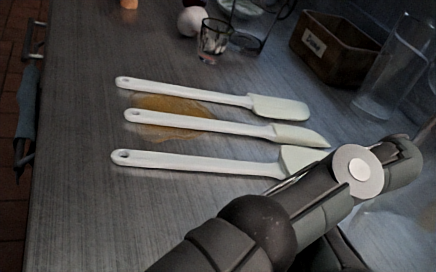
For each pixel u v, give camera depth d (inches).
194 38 23.29
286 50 26.38
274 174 14.33
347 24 26.99
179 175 13.26
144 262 10.18
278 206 4.28
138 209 11.54
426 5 23.00
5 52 69.81
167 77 18.48
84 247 10.02
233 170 13.83
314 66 24.37
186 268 3.54
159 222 11.39
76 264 9.58
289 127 17.04
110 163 12.74
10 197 45.76
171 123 15.11
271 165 14.61
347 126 19.97
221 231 3.94
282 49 26.30
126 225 10.96
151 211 11.63
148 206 11.75
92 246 10.11
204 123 15.64
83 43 18.71
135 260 10.15
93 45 18.85
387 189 5.13
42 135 12.84
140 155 13.06
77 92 15.36
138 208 11.57
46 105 14.15
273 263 3.97
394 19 25.18
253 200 4.27
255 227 4.01
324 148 17.53
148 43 20.85
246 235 3.90
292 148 15.42
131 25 22.08
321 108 20.76
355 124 20.43
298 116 18.64
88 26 20.35
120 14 22.87
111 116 14.77
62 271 9.33
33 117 26.38
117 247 10.30
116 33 20.67
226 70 21.04
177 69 19.44
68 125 13.63
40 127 13.16
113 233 10.62
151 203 11.88
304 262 4.78
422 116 22.36
